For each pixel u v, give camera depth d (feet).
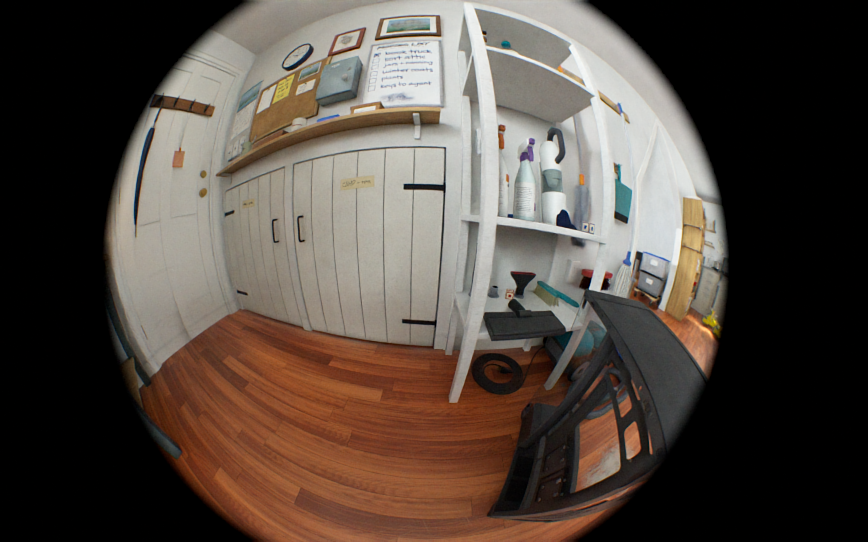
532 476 0.512
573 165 1.771
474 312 1.414
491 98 0.890
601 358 0.592
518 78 0.970
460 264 2.256
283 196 2.312
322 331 3.015
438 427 1.491
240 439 0.661
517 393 1.814
